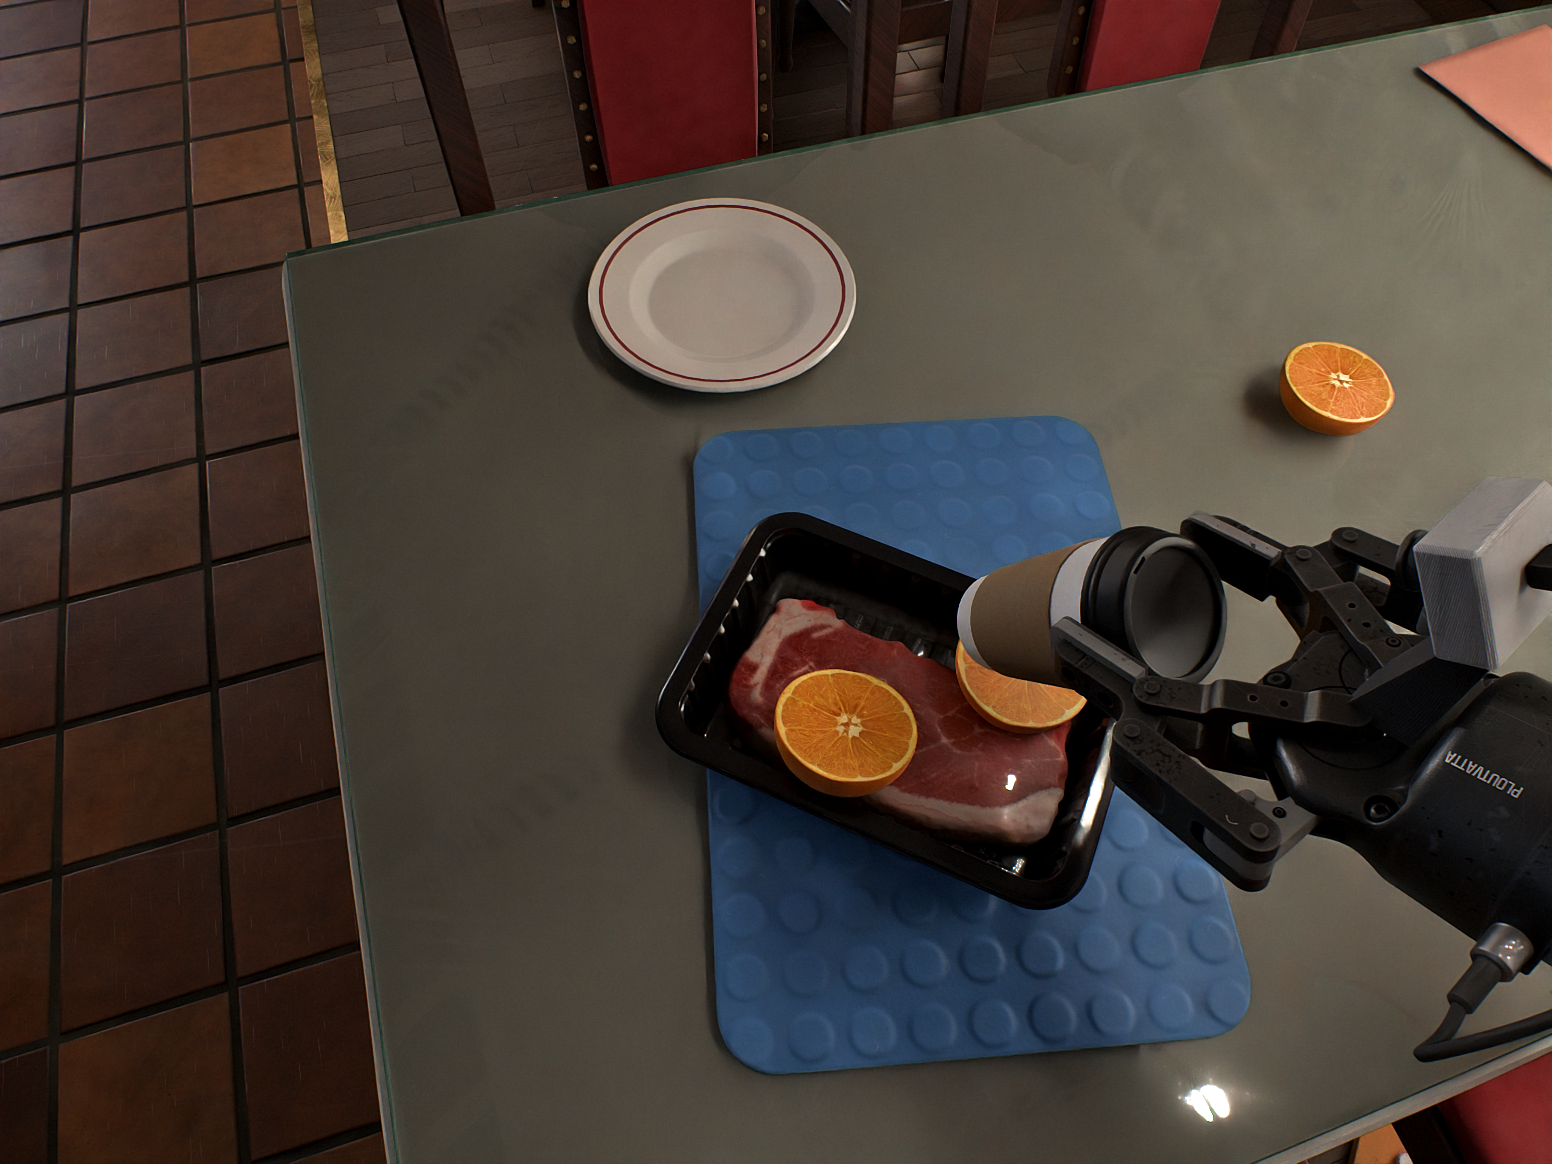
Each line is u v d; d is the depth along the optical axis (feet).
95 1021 3.836
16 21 7.097
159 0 7.234
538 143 6.465
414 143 6.447
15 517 4.985
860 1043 1.593
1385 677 0.966
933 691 1.809
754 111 3.124
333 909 4.064
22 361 5.497
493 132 6.511
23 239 5.975
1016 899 1.575
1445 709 0.904
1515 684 0.921
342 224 6.057
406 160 6.363
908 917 1.691
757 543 1.895
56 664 4.588
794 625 1.863
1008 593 1.362
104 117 6.557
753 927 1.680
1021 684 1.710
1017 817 1.700
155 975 3.925
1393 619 1.179
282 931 4.017
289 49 6.944
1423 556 0.813
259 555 4.900
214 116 6.572
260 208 6.129
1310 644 1.099
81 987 3.896
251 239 5.992
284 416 5.323
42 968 3.932
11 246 5.954
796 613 1.874
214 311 5.694
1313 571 1.160
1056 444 2.196
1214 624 1.252
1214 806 0.982
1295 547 1.191
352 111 6.610
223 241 5.981
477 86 6.751
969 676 1.718
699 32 2.888
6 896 4.067
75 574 4.825
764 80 3.122
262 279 5.825
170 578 4.824
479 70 6.840
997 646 1.388
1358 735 0.994
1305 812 0.984
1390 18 7.332
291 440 5.252
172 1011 3.861
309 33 7.032
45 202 6.141
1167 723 1.132
